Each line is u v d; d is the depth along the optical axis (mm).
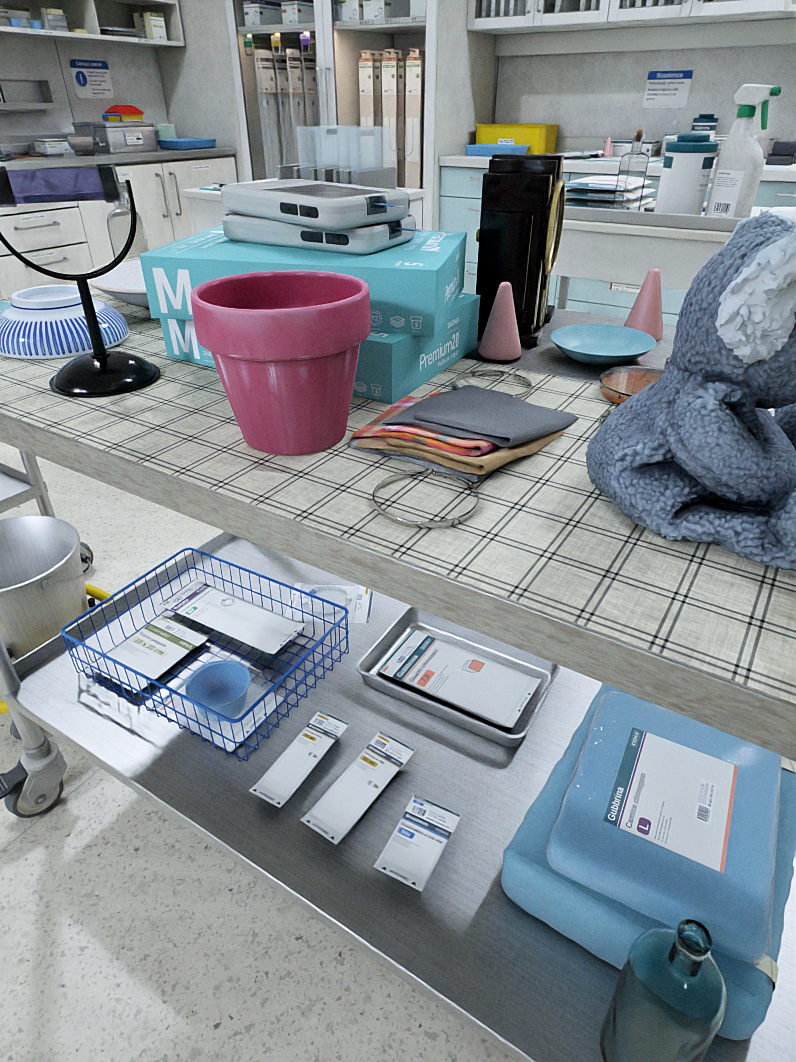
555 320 915
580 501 500
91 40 3533
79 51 3637
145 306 921
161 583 1402
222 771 1013
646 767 859
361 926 825
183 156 3705
